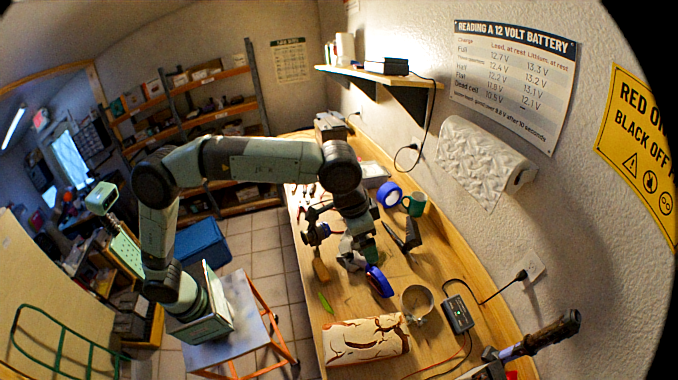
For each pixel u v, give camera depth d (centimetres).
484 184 39.7
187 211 239.3
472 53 34.4
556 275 26.2
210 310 60.4
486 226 53.1
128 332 115.6
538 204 31.3
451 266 66.3
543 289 30.4
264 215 237.1
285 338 139.8
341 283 69.2
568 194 21.3
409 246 72.1
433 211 80.7
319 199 101.8
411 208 84.0
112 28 69.0
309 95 201.8
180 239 180.1
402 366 47.0
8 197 83.3
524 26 13.5
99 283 142.4
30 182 130.0
